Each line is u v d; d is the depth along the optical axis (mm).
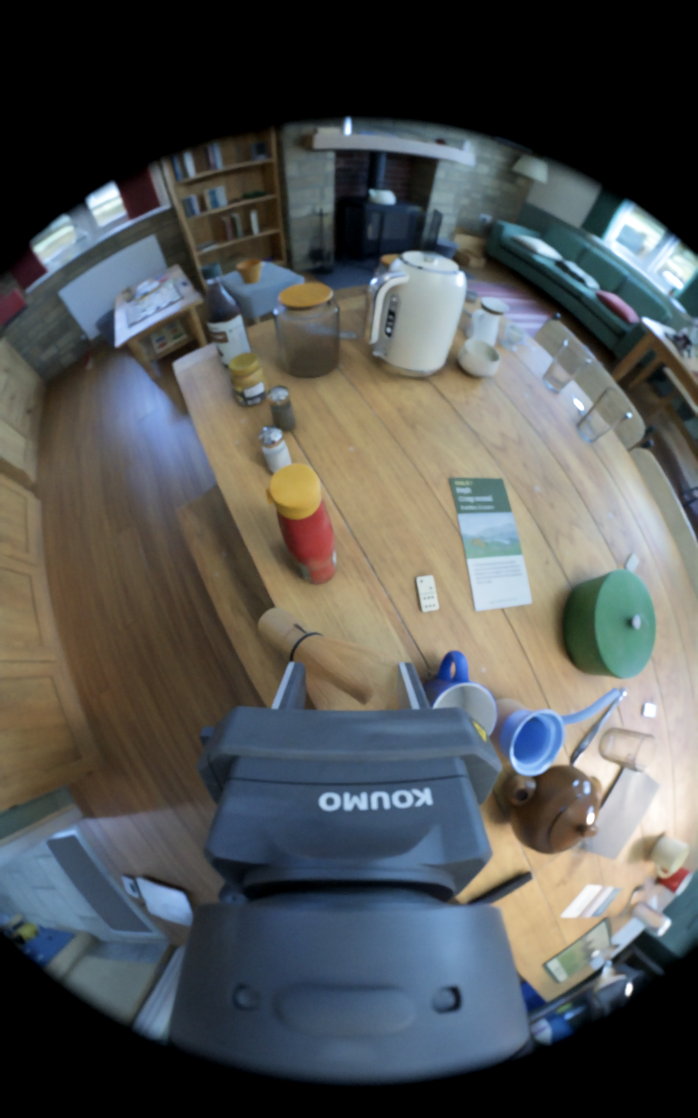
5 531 842
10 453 928
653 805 392
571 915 345
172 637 1145
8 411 859
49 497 1201
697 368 745
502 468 470
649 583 460
